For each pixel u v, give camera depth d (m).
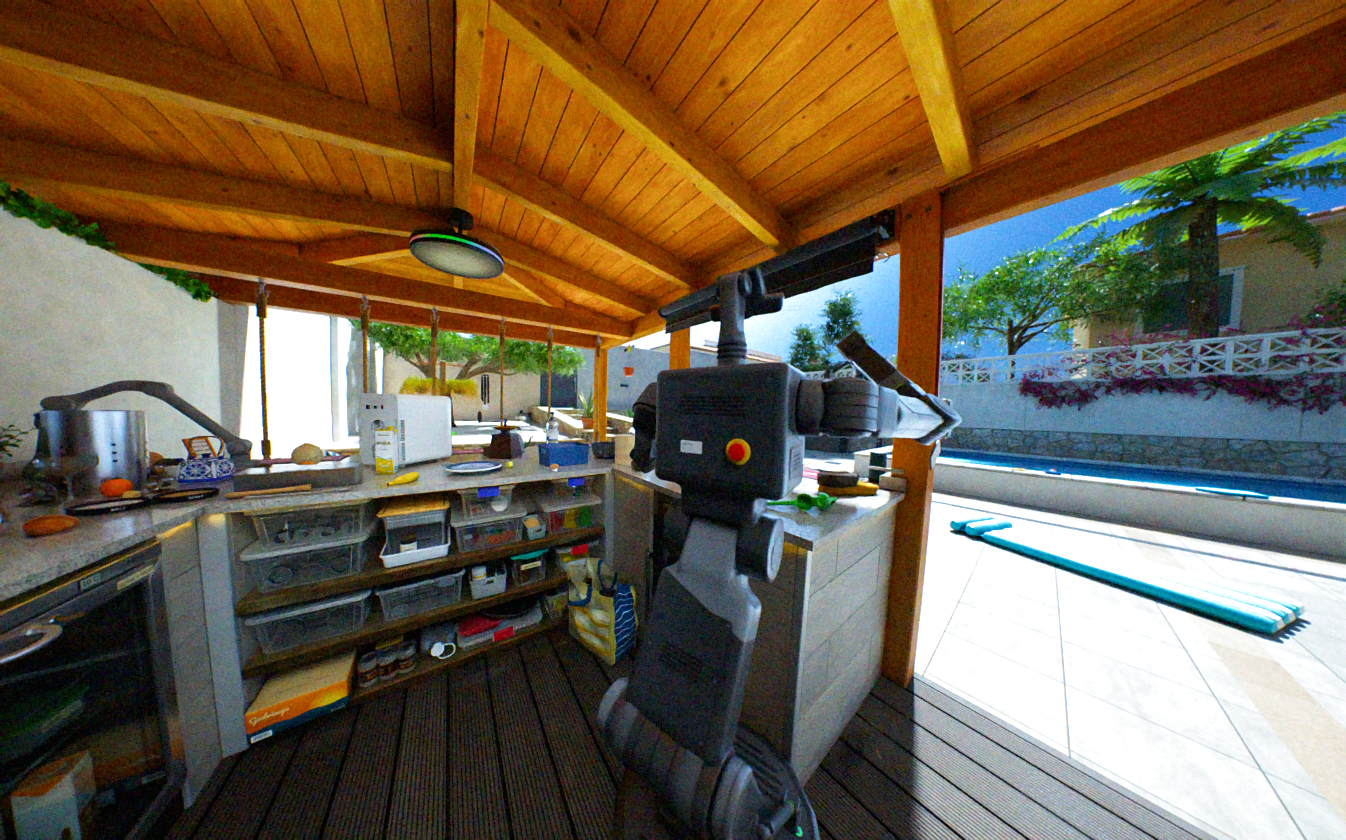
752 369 0.528
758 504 0.577
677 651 0.542
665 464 0.645
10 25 0.735
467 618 1.552
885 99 1.031
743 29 0.905
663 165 1.457
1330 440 3.959
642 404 0.750
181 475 1.090
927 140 1.142
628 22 0.924
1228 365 4.615
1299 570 2.223
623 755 0.496
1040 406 6.347
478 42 0.887
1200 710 1.140
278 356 2.853
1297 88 0.641
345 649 1.111
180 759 0.773
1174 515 3.129
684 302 2.387
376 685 1.189
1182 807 0.843
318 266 1.830
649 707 0.520
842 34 0.879
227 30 0.887
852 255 1.428
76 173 1.173
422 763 0.962
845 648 1.059
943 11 0.762
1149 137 0.804
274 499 0.968
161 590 0.754
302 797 0.846
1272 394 4.269
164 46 0.886
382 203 1.800
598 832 0.815
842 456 8.779
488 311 2.445
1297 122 0.673
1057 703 1.195
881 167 1.288
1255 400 4.420
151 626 0.728
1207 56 0.777
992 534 2.791
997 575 2.232
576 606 1.518
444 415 1.789
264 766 0.915
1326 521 2.495
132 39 0.850
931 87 0.856
